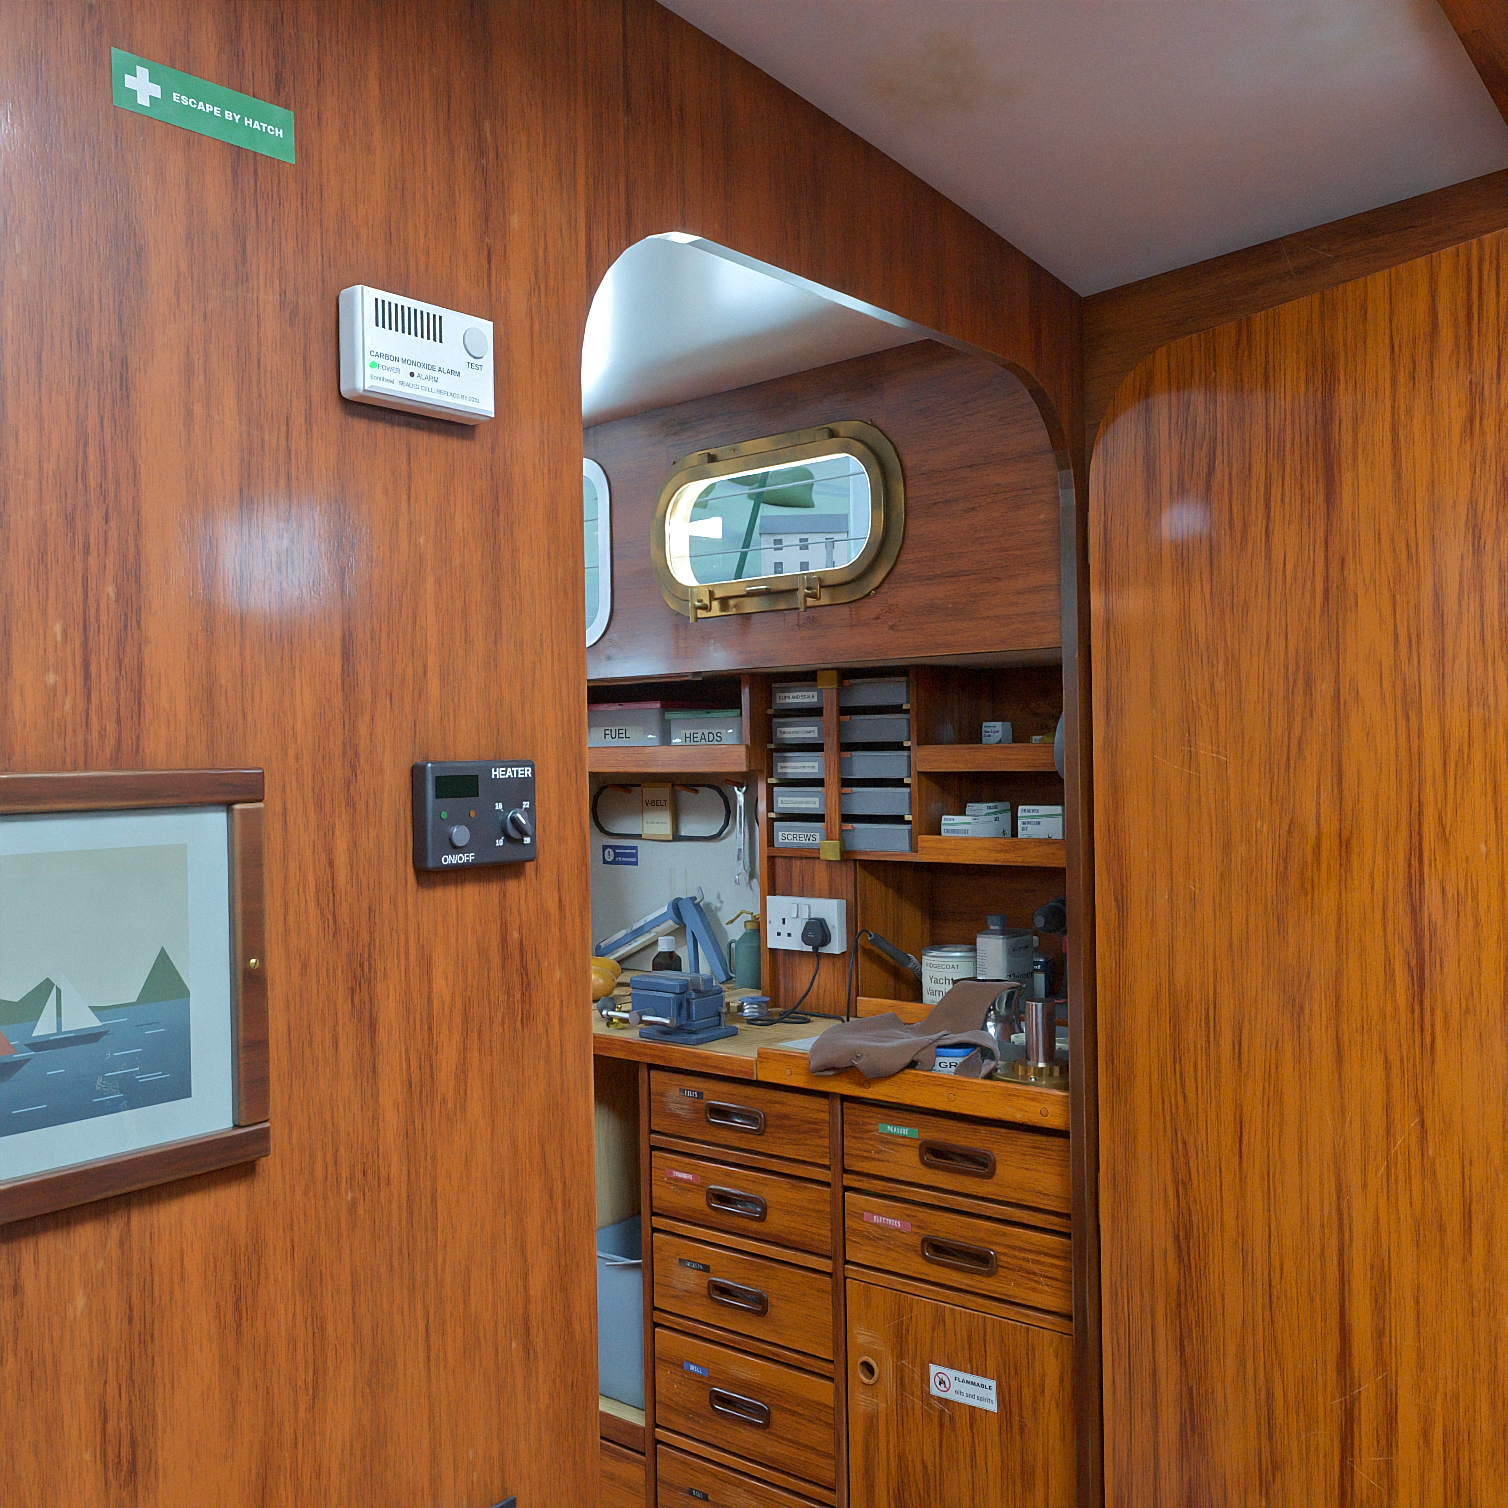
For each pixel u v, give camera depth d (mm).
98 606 805
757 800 2743
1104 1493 1754
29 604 776
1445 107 1290
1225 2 1146
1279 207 1492
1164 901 1614
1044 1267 1839
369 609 945
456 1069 996
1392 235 1470
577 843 1087
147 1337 823
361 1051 936
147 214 830
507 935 1033
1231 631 1525
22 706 773
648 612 2264
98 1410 801
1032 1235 1849
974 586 1854
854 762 2383
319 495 916
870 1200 2002
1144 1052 1645
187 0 850
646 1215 2258
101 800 788
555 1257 1065
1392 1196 1366
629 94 1138
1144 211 1515
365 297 913
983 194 1494
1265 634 1486
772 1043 2199
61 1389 785
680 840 2882
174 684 840
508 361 1039
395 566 961
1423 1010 1334
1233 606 1522
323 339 920
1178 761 1593
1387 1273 1372
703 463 2152
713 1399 2178
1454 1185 1310
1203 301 1625
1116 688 1675
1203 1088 1569
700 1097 2191
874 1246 1999
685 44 1190
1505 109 1221
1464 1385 1305
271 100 893
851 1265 2029
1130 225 1549
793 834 2462
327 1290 915
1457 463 1296
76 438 797
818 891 2439
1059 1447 1829
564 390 1081
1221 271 1609
